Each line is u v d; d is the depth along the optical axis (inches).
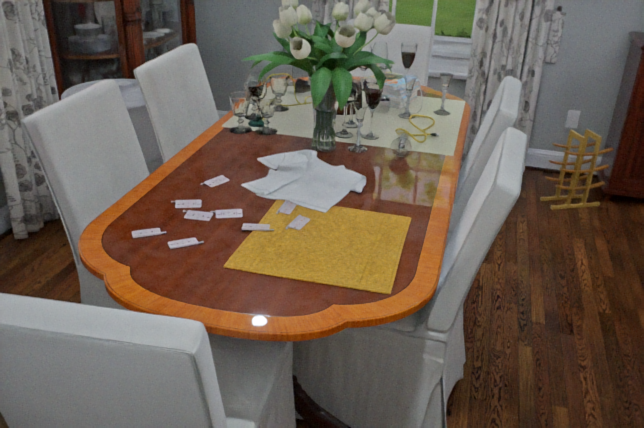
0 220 126.52
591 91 155.39
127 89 120.68
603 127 158.32
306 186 82.33
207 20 173.09
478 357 99.83
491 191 64.64
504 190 64.00
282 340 56.12
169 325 42.31
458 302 71.24
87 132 84.62
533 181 159.96
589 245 132.21
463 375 96.06
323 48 83.46
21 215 124.36
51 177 80.39
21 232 125.76
